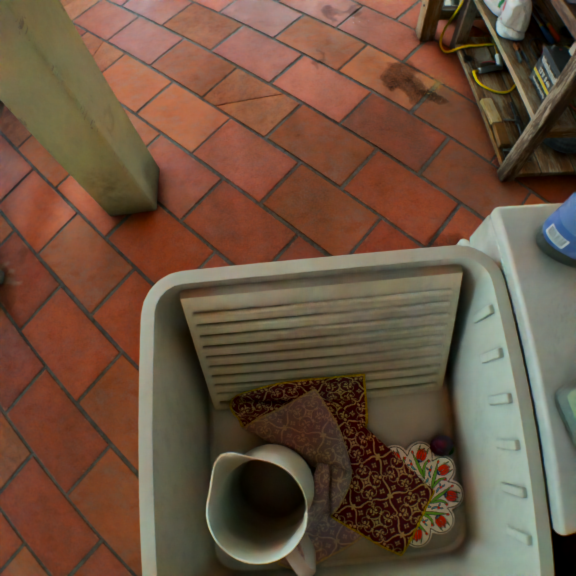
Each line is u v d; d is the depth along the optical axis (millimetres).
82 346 1240
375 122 1448
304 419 669
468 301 592
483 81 1428
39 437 1151
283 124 1472
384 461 634
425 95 1483
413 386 669
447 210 1308
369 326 599
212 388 668
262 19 1693
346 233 1305
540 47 1145
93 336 1249
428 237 1280
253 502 640
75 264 1341
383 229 1300
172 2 1798
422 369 645
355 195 1350
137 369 1207
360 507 619
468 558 546
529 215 527
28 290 1323
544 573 395
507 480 486
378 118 1454
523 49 1157
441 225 1292
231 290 564
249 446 675
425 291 564
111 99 1052
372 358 635
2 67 730
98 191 1230
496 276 522
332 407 676
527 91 1094
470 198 1317
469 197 1318
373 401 685
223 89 1557
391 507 613
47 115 889
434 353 633
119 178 1177
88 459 1121
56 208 1427
